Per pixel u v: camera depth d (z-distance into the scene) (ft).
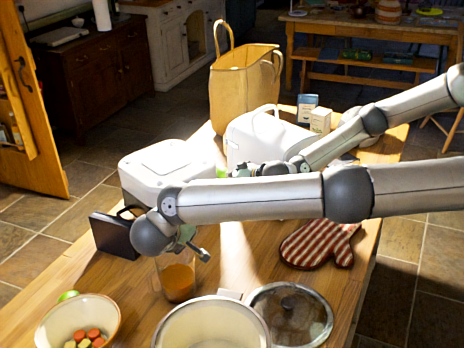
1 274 8.838
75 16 13.537
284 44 20.316
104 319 3.901
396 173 2.318
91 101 12.955
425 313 7.802
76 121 12.564
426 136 12.969
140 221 2.598
